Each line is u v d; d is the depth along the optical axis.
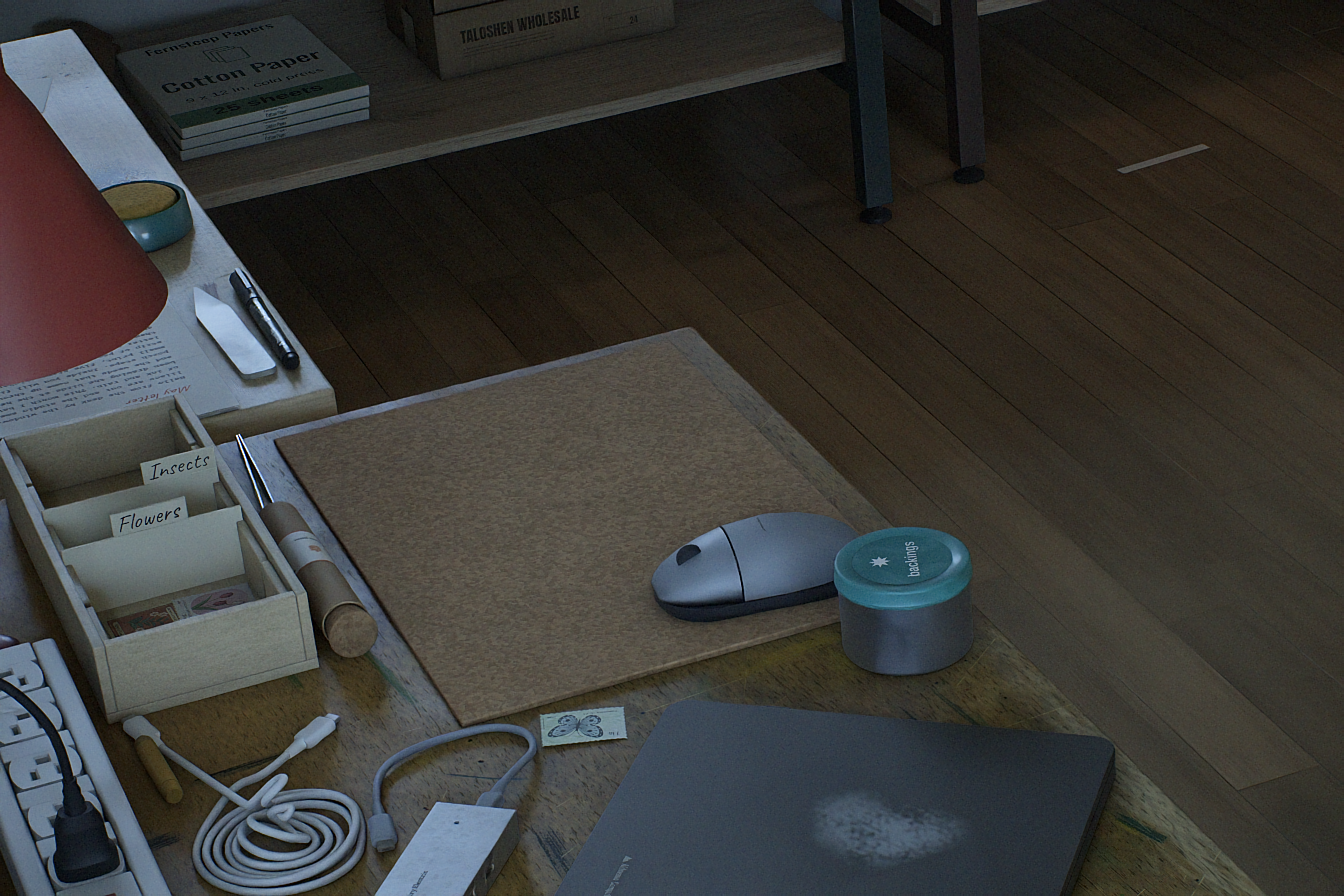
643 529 1.799
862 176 4.014
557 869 1.522
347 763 1.621
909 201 4.090
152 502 1.814
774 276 3.928
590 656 1.683
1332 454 3.398
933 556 1.648
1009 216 4.020
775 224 4.066
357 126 3.905
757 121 4.378
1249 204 3.983
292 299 4.004
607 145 4.353
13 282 1.351
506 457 1.892
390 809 1.581
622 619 1.714
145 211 2.220
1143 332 3.696
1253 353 3.623
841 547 1.711
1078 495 3.372
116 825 1.528
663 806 1.531
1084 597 3.187
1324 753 2.905
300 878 1.524
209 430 1.987
